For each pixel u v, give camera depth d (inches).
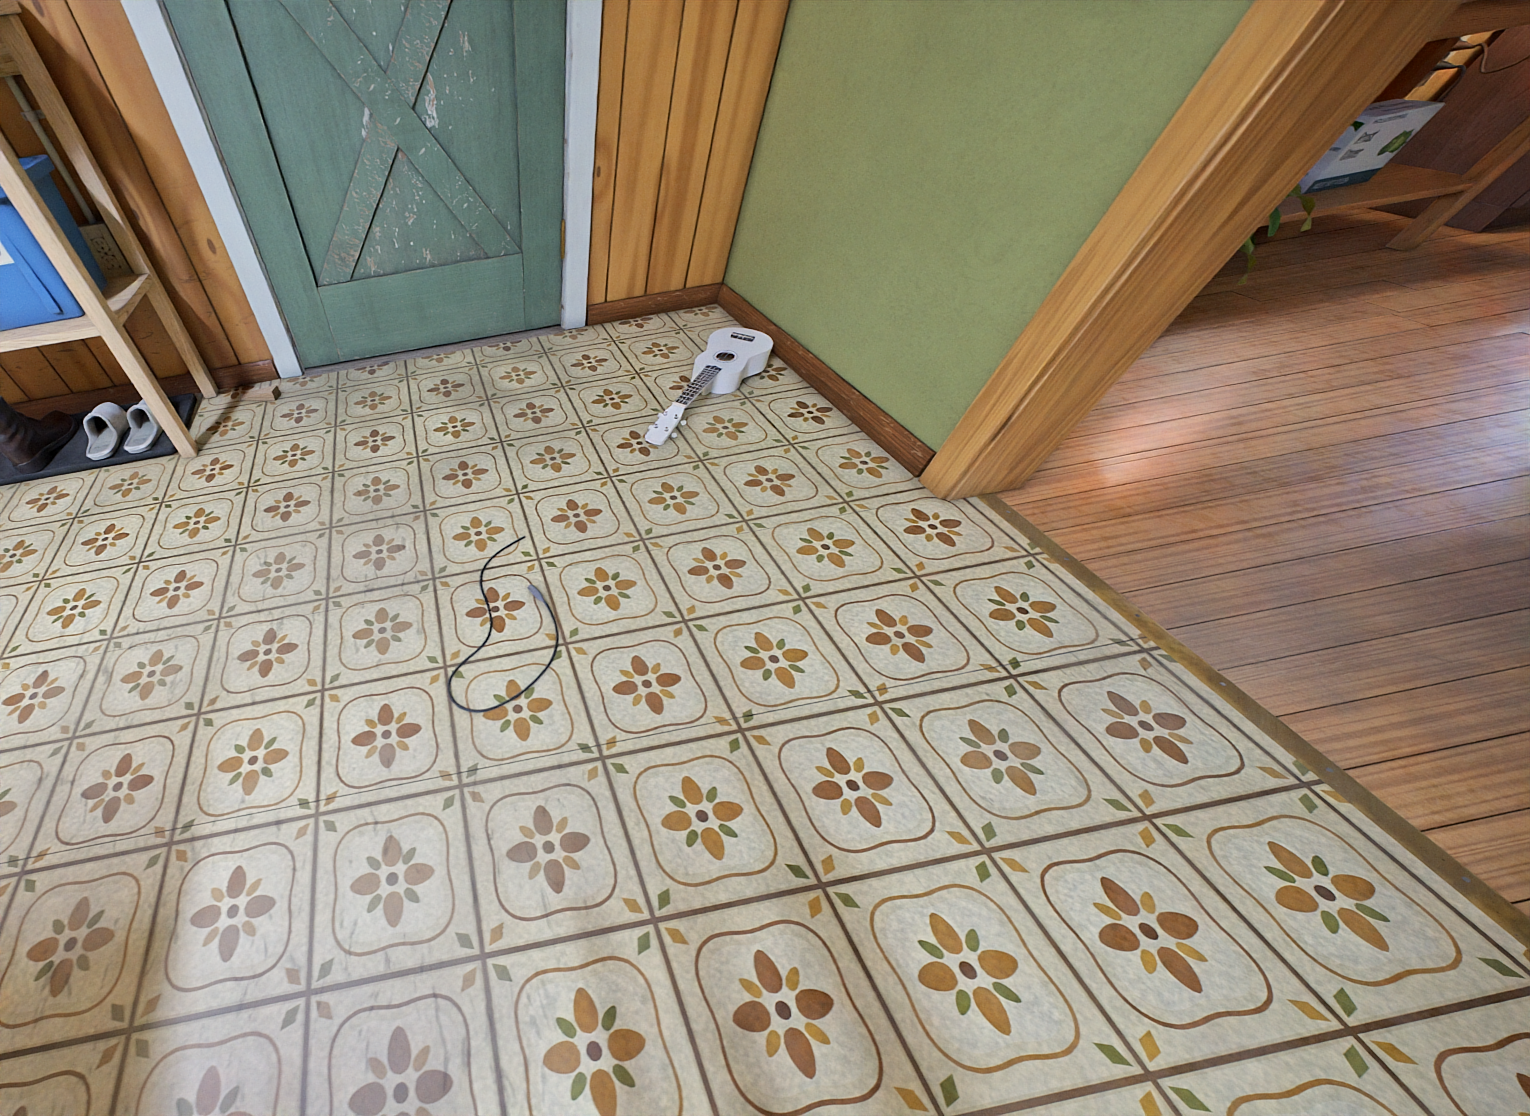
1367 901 23.61
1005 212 34.09
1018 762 28.78
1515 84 57.48
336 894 27.82
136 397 65.16
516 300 64.16
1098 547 37.51
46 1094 23.71
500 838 28.83
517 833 28.91
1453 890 23.57
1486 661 29.85
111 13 42.06
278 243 55.73
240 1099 22.97
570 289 63.59
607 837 28.34
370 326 63.71
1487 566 33.74
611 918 25.95
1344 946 22.72
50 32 42.30
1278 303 55.51
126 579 45.15
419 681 35.77
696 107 52.66
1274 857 24.97
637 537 42.52
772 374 56.07
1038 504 40.66
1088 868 25.39
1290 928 23.27
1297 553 35.62
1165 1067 20.94
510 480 48.79
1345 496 38.31
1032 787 27.91
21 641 41.68
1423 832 25.03
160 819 31.34
